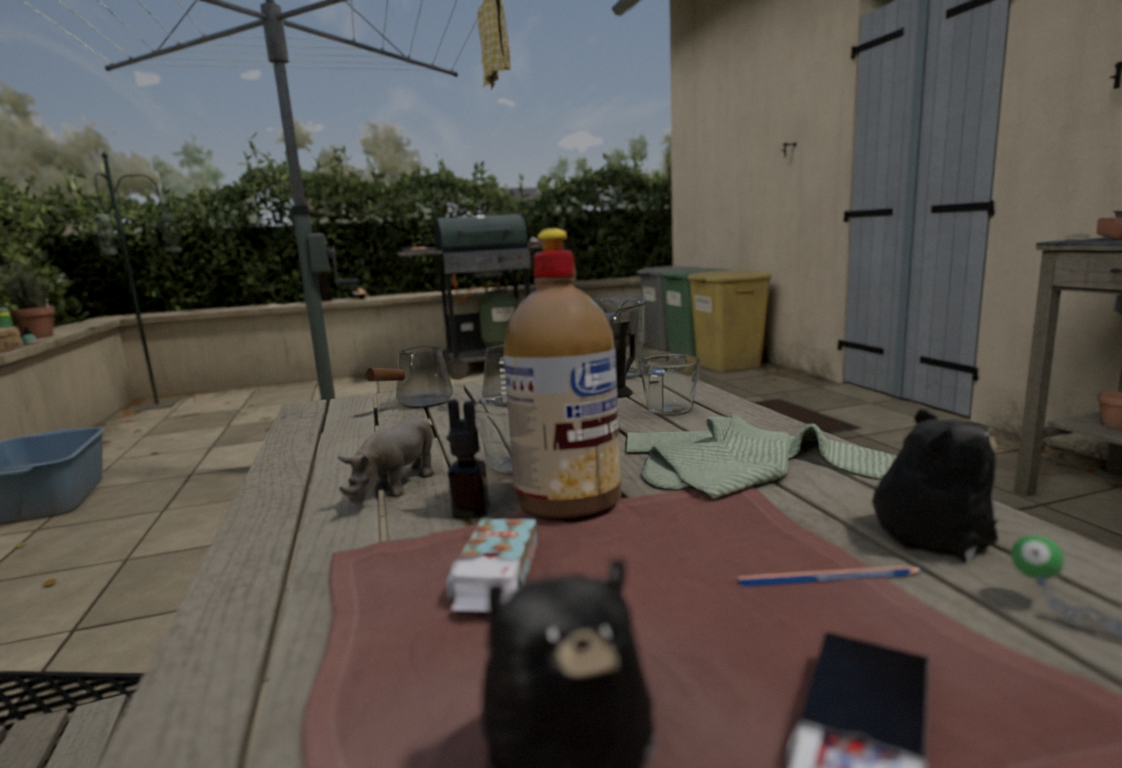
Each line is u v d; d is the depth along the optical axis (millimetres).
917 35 2997
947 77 2888
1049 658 330
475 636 369
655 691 317
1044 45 2471
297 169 2475
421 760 283
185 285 4703
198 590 441
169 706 329
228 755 295
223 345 4483
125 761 295
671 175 5794
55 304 4508
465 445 517
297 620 399
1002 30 2623
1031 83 2535
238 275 4838
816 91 3699
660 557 448
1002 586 395
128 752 300
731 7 4395
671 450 622
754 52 4210
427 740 294
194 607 420
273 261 4971
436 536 494
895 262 3298
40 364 3234
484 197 5165
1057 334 2555
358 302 4662
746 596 396
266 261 4957
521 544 429
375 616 392
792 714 300
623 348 883
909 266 3203
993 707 296
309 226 2531
